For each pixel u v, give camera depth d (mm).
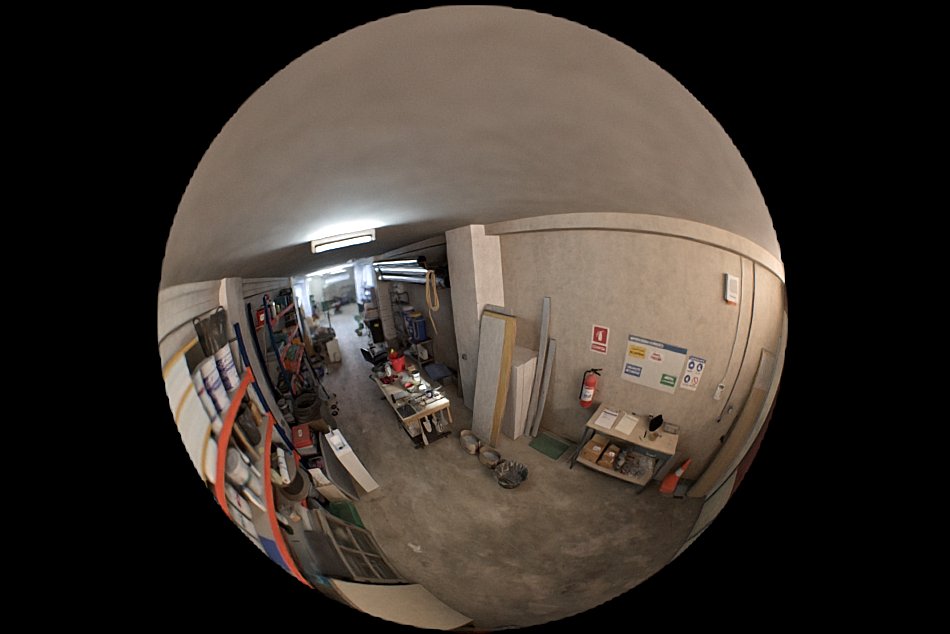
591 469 1912
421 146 475
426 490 1973
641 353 1634
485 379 2795
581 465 2044
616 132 270
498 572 679
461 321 3206
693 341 1086
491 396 2713
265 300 1999
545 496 1716
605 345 1998
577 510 1345
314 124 167
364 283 10097
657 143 207
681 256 1070
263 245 803
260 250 858
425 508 1674
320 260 3238
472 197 1221
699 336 1016
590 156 491
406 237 3028
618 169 524
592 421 1833
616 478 1576
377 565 570
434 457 2579
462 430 3143
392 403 2799
